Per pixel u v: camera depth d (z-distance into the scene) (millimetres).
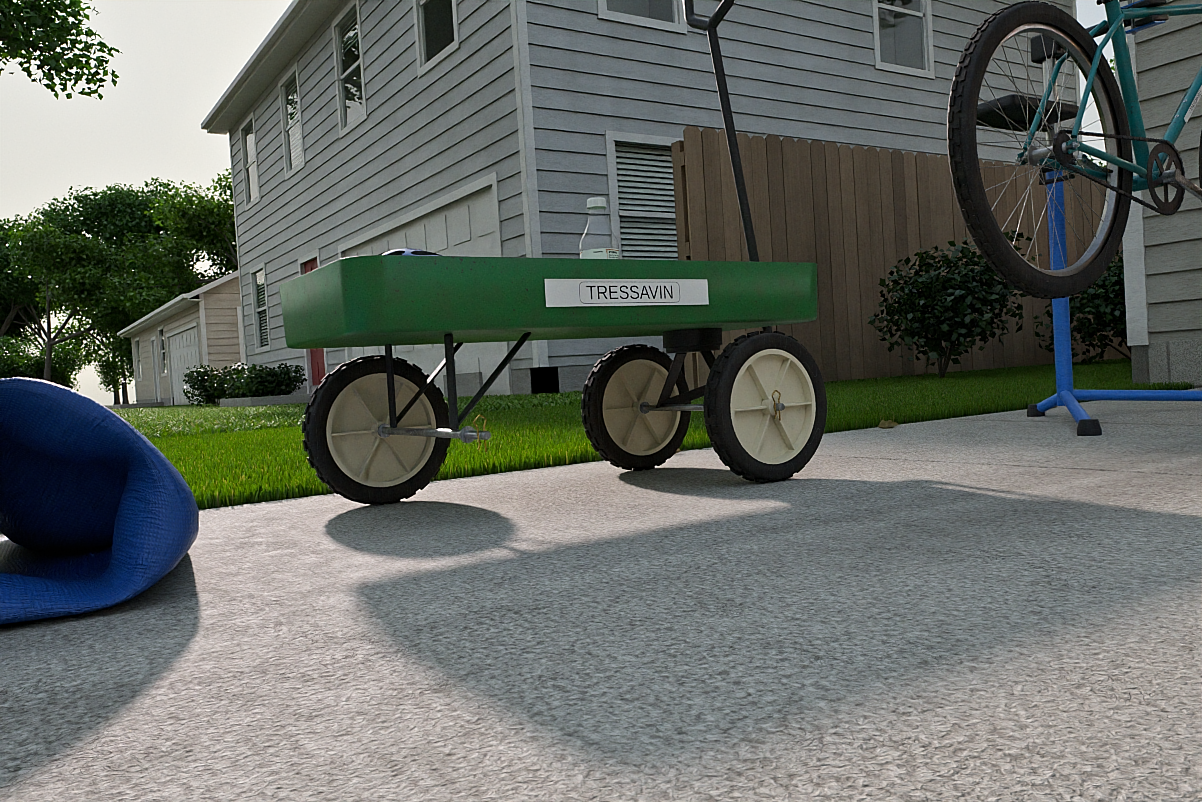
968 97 1945
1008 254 2011
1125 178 2272
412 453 1636
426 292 1249
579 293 1376
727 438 1507
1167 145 2340
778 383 1585
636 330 1611
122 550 932
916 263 7497
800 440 1610
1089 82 2132
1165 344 3752
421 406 1646
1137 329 3829
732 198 6450
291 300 1433
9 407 901
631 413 1889
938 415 2889
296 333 1429
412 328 1240
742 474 1547
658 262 1456
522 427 3404
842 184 7041
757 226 6576
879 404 3545
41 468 1039
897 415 2776
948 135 1965
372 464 1597
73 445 934
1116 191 2213
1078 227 8740
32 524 1081
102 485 1055
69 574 1030
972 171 1947
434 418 1642
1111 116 2260
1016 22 2039
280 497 1780
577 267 1376
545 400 6523
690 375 6347
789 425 1610
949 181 7737
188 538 941
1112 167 2277
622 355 1854
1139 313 3818
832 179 6986
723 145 6412
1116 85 2250
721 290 1526
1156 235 3751
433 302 1255
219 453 2928
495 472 2018
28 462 1035
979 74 1964
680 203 6317
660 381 1930
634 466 1867
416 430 1453
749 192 6534
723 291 1529
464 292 1279
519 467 2053
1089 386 3909
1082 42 2180
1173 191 3693
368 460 1579
